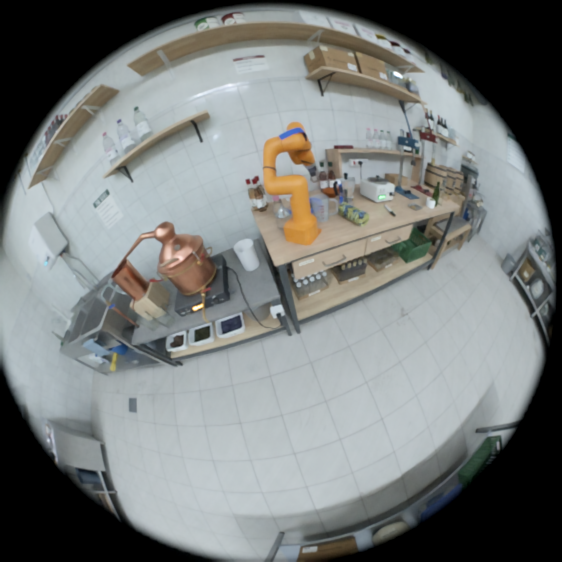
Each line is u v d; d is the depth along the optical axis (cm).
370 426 70.6
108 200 66.1
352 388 94.0
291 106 61.1
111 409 97.3
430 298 115.2
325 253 74.3
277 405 98.9
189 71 25.6
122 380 127.4
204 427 92.0
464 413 34.7
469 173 67.5
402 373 87.1
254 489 51.0
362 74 26.9
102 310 104.6
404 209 73.0
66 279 80.3
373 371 96.9
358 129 75.4
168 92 33.2
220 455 74.3
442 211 67.9
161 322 93.6
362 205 82.4
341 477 48.4
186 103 44.7
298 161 69.2
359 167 97.6
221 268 98.0
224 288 87.3
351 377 99.5
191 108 48.4
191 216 102.1
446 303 104.4
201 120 56.3
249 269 103.2
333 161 87.5
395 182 96.4
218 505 35.7
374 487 31.8
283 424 88.2
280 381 111.0
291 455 70.3
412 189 92.2
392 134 75.8
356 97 53.3
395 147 85.6
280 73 40.0
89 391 108.0
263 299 87.5
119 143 43.6
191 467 63.9
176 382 122.6
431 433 43.4
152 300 87.3
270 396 104.6
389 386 85.0
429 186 96.4
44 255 36.4
